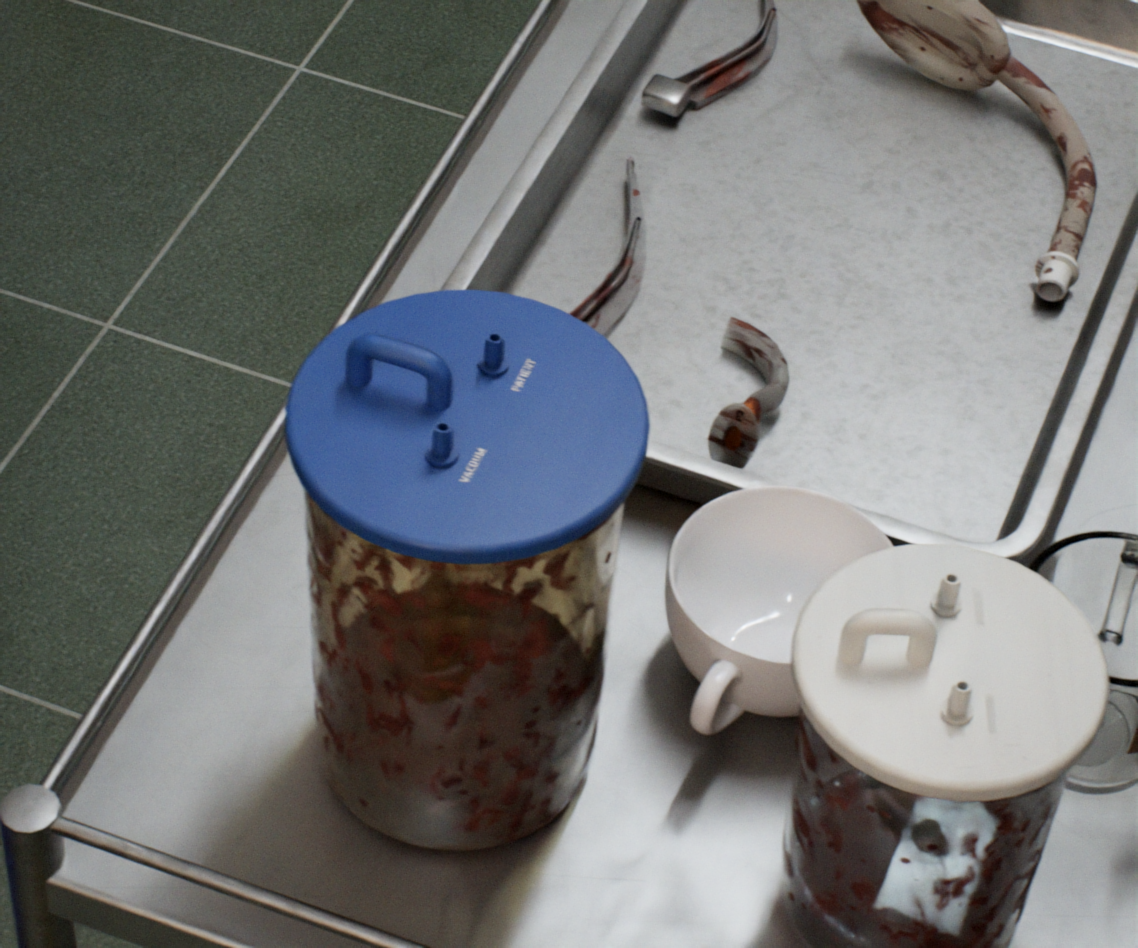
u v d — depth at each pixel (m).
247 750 1.281
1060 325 1.484
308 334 2.666
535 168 1.498
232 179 2.810
